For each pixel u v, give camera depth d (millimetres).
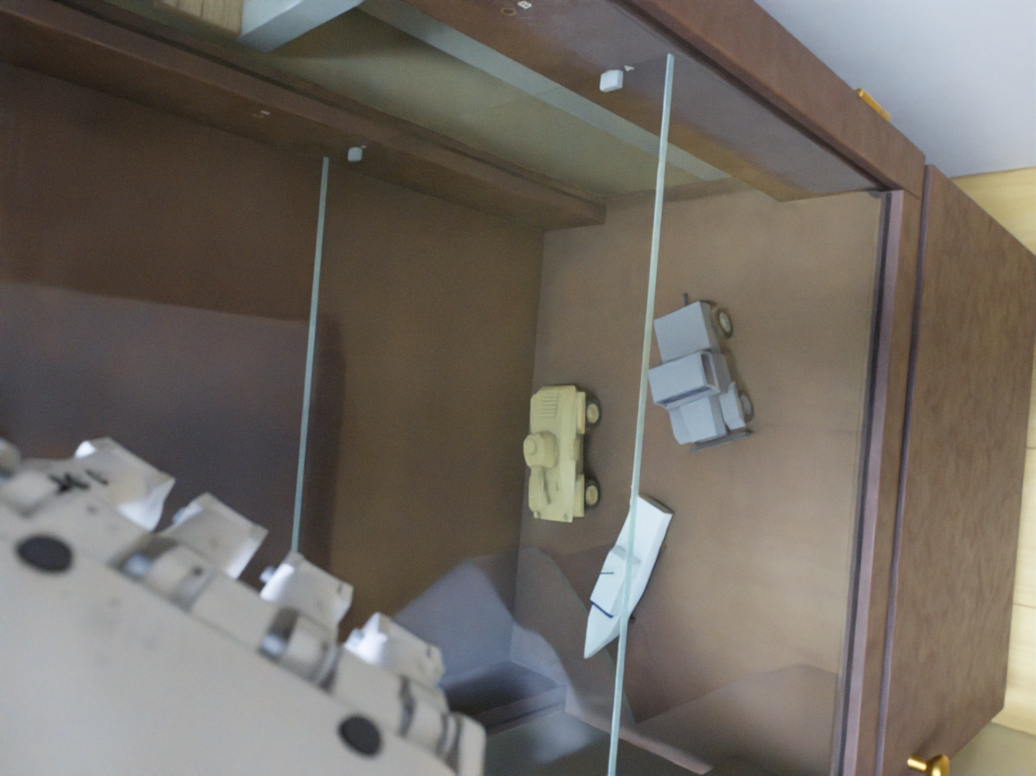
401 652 131
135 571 98
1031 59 629
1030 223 949
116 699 71
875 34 610
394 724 95
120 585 86
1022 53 621
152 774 67
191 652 84
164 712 73
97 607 80
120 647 77
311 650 103
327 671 102
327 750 83
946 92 703
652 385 646
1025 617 930
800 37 624
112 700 71
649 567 699
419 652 136
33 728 64
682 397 643
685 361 625
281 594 125
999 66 646
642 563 696
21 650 69
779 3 576
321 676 101
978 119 758
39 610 75
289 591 127
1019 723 928
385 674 107
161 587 97
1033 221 947
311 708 88
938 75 671
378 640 135
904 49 630
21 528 84
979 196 990
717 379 626
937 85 691
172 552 103
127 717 70
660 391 640
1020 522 939
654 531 689
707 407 633
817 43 632
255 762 75
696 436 642
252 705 82
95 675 72
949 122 771
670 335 667
